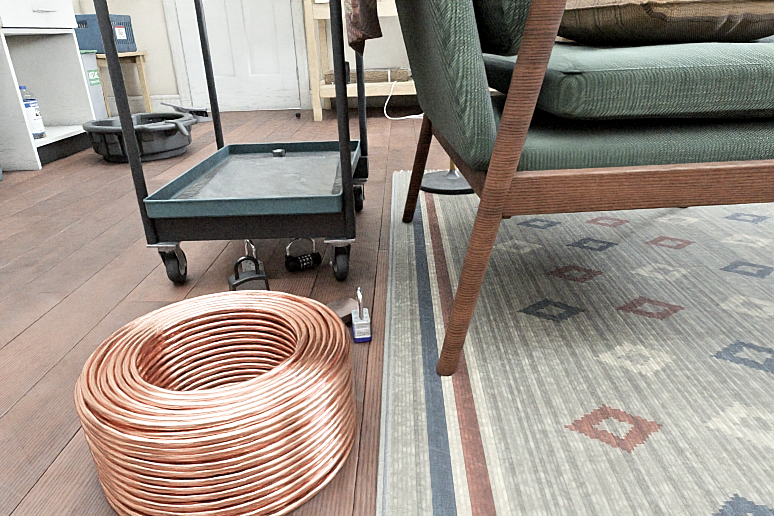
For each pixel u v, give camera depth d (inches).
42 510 24.00
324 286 44.21
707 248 48.02
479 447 26.30
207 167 54.14
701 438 26.30
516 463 25.25
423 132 53.95
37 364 35.01
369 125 119.69
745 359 32.24
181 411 21.27
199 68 146.39
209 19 141.77
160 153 93.81
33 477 25.85
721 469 24.45
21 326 39.82
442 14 26.35
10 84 84.63
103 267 49.78
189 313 28.93
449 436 27.09
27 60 102.00
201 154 96.76
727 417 27.62
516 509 22.85
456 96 28.11
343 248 44.21
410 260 48.02
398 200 65.16
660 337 34.82
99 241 56.25
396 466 25.36
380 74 127.85
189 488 21.32
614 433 26.85
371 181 74.74
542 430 27.24
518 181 27.47
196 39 143.58
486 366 32.57
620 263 45.73
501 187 27.30
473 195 65.93
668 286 41.45
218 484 21.43
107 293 44.52
